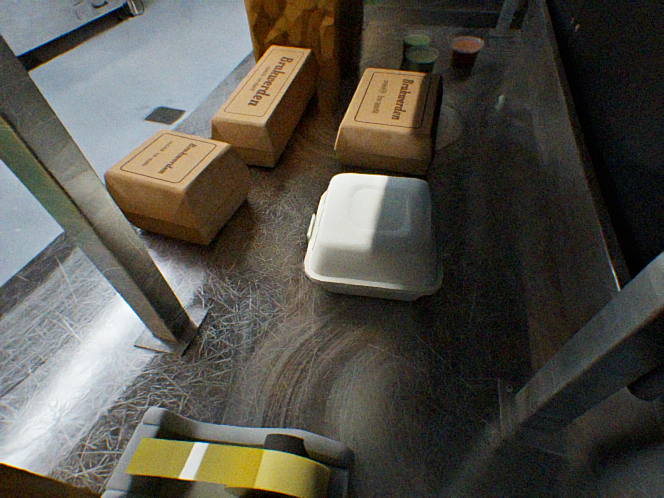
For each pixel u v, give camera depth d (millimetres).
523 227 458
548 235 449
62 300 389
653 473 241
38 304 386
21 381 335
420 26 911
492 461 291
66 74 2712
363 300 386
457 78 730
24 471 215
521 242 442
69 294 394
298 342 354
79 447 300
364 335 359
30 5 2644
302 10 656
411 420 309
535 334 362
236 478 223
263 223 464
